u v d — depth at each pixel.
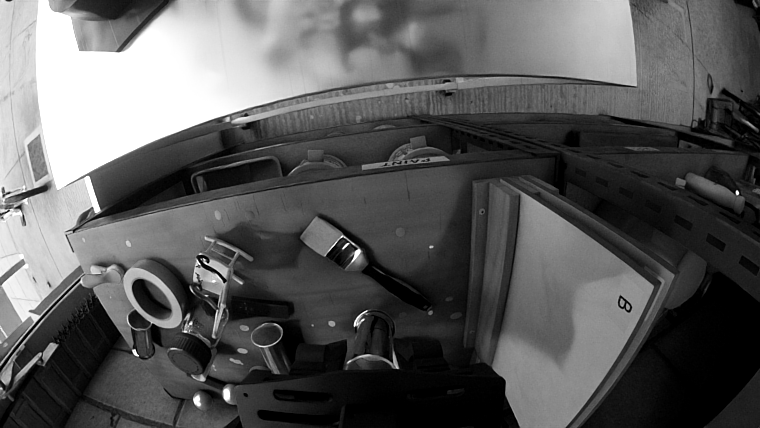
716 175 0.324
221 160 0.661
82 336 0.438
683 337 0.397
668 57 1.032
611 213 0.313
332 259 0.315
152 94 0.207
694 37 0.941
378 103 1.086
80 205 1.029
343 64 0.228
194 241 0.296
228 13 0.190
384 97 1.078
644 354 0.414
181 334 0.252
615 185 0.229
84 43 0.148
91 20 0.134
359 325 0.281
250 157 0.670
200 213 0.283
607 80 0.251
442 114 1.130
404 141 0.701
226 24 0.194
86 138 0.203
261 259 0.316
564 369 0.190
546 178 0.314
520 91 1.112
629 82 0.252
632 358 0.138
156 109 0.214
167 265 0.305
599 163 0.249
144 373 0.492
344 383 0.122
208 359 0.264
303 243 0.314
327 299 0.350
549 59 0.239
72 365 0.361
